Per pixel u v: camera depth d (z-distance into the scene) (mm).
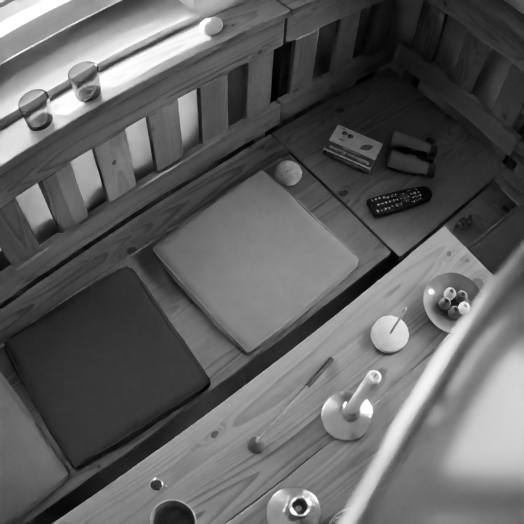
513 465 75
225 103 1362
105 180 1273
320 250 1441
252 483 925
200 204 1528
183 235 1444
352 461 947
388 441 109
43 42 1132
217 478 928
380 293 1098
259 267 1412
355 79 1662
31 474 1153
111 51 1113
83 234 1341
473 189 1587
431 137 1672
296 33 1327
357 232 1503
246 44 1242
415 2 1621
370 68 1669
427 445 99
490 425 87
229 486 922
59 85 1071
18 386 1277
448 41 1617
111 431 1216
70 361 1283
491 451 82
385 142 1652
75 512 885
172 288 1413
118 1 1138
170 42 1155
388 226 1515
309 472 937
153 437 1373
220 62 1233
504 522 68
